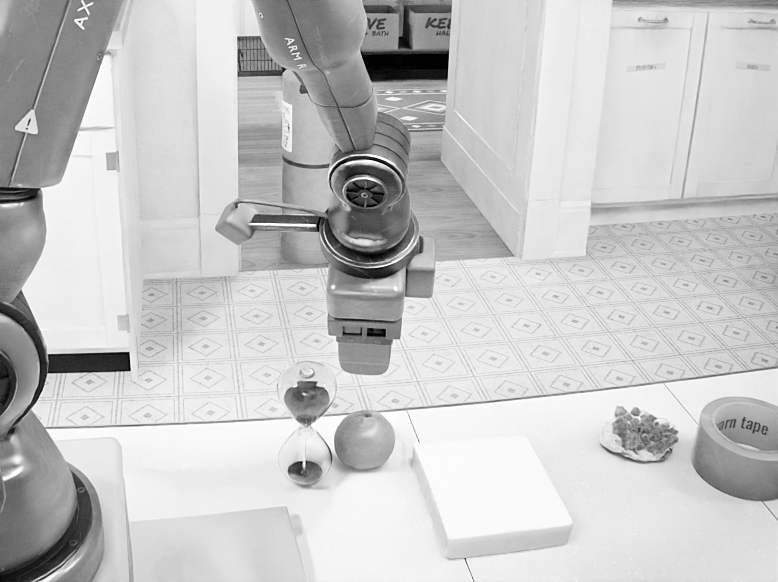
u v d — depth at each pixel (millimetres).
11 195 400
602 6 2734
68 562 442
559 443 870
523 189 2904
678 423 893
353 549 736
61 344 2174
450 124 3706
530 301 2685
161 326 2536
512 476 788
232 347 2440
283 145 2875
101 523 477
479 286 2778
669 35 2947
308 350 2431
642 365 2337
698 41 2959
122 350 2221
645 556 716
